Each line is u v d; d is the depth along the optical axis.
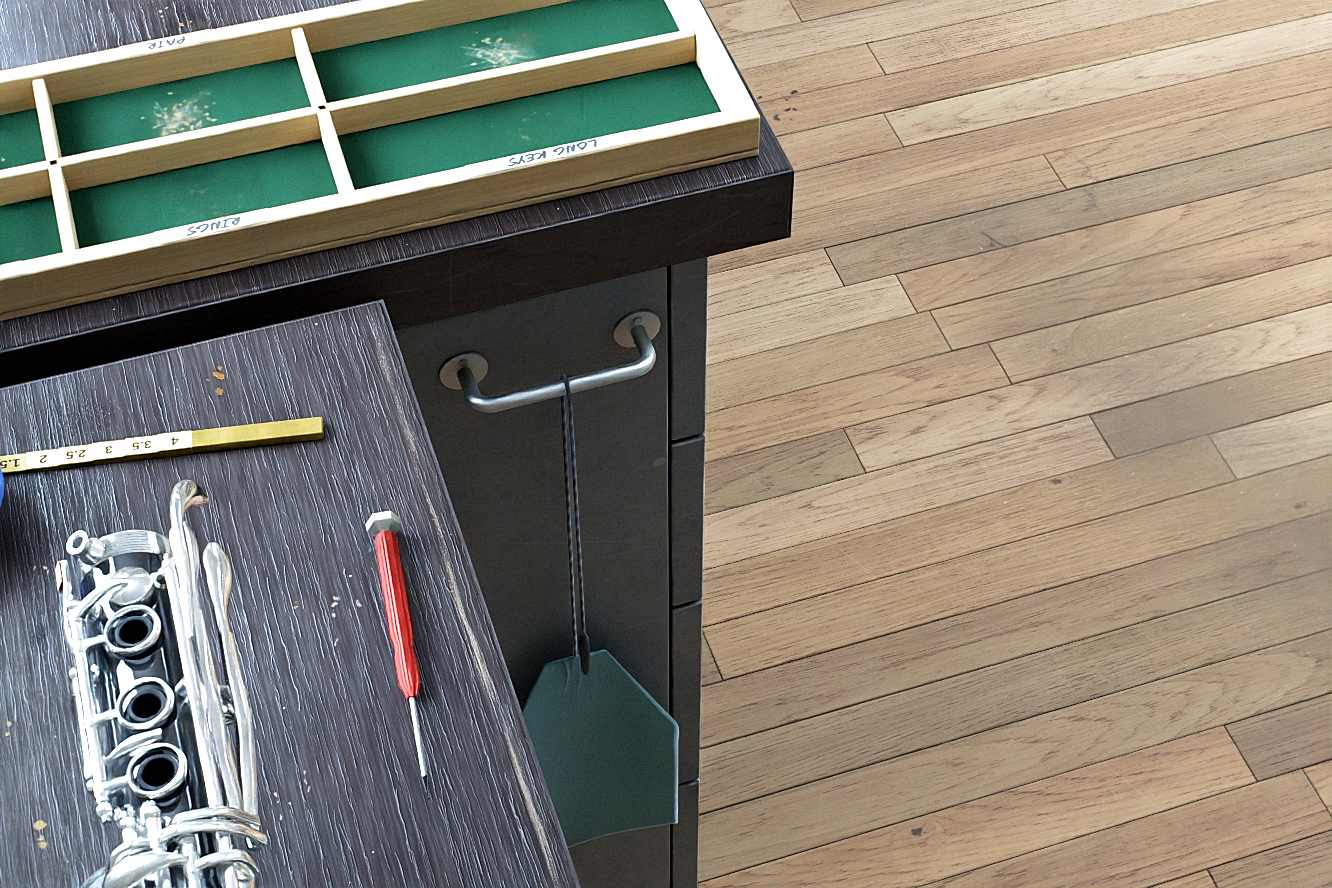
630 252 0.858
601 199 0.841
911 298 2.031
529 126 0.863
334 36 0.892
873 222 2.101
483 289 0.847
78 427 0.762
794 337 1.997
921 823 1.648
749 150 0.855
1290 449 1.902
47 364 0.800
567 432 0.956
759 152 0.859
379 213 0.816
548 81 0.872
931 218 2.105
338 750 0.671
